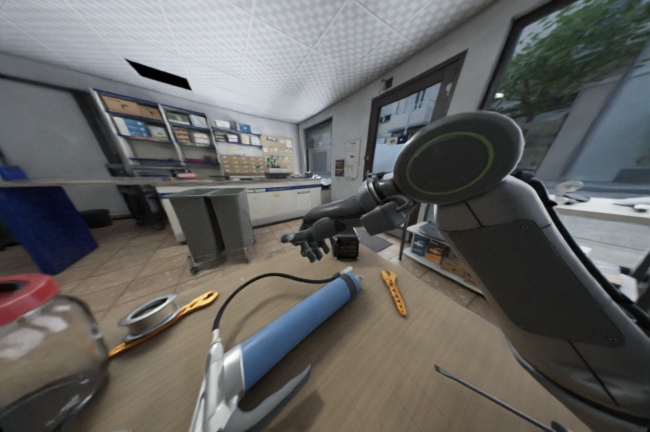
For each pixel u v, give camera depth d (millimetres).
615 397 143
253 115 4097
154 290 1577
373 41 1734
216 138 3766
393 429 244
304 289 443
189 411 264
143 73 2666
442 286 1571
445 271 1598
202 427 229
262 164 4239
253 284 468
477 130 115
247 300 419
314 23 1530
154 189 2854
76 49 2323
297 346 321
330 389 272
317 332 342
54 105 2871
